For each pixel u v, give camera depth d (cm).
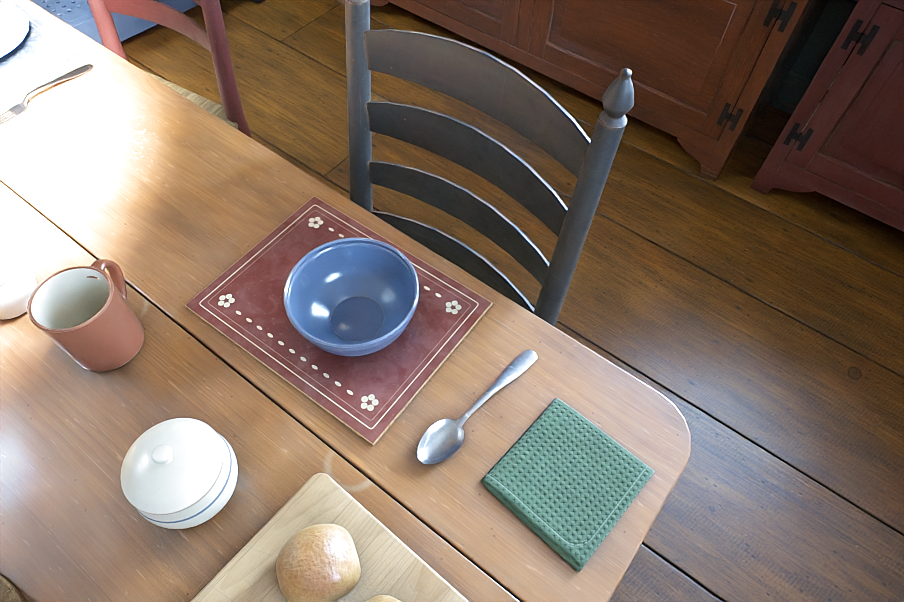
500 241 90.6
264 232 82.9
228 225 83.4
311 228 82.9
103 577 59.0
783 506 139.0
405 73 81.3
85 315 72.5
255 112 208.3
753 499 139.7
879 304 170.0
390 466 65.5
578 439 67.0
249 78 218.1
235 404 69.1
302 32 233.6
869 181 169.1
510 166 80.1
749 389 154.8
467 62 74.8
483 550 61.1
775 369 158.1
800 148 174.6
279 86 216.0
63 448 65.9
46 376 70.5
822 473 143.4
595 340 161.9
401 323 66.8
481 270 97.5
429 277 78.8
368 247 73.9
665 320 165.7
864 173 168.8
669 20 169.0
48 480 64.0
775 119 211.5
